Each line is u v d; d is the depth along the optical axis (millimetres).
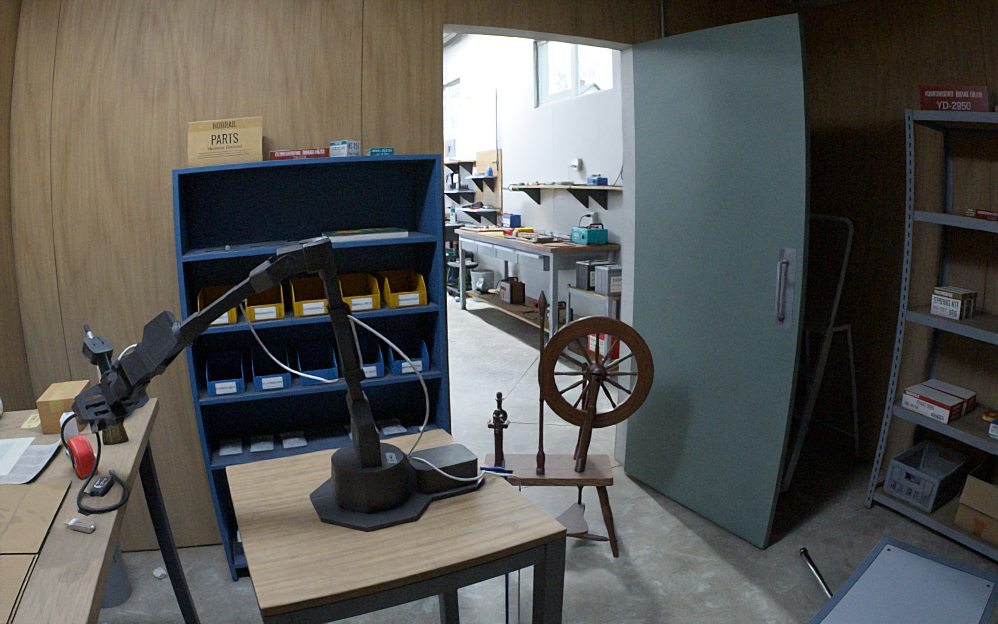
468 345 5414
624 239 2845
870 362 2798
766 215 2026
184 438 2117
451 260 8829
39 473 896
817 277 3110
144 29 1741
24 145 1642
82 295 1858
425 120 2240
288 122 2045
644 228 2625
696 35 2152
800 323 1967
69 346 1868
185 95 1870
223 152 1756
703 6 2611
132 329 1964
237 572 2073
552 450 3252
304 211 2126
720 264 2261
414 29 2141
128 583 1826
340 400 2323
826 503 2473
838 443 3032
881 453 2301
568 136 5547
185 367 2073
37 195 1708
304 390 1992
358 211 2204
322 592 745
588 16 2398
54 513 759
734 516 2304
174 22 1782
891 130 2474
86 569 648
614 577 2108
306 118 2067
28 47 1552
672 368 2574
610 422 2281
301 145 2083
